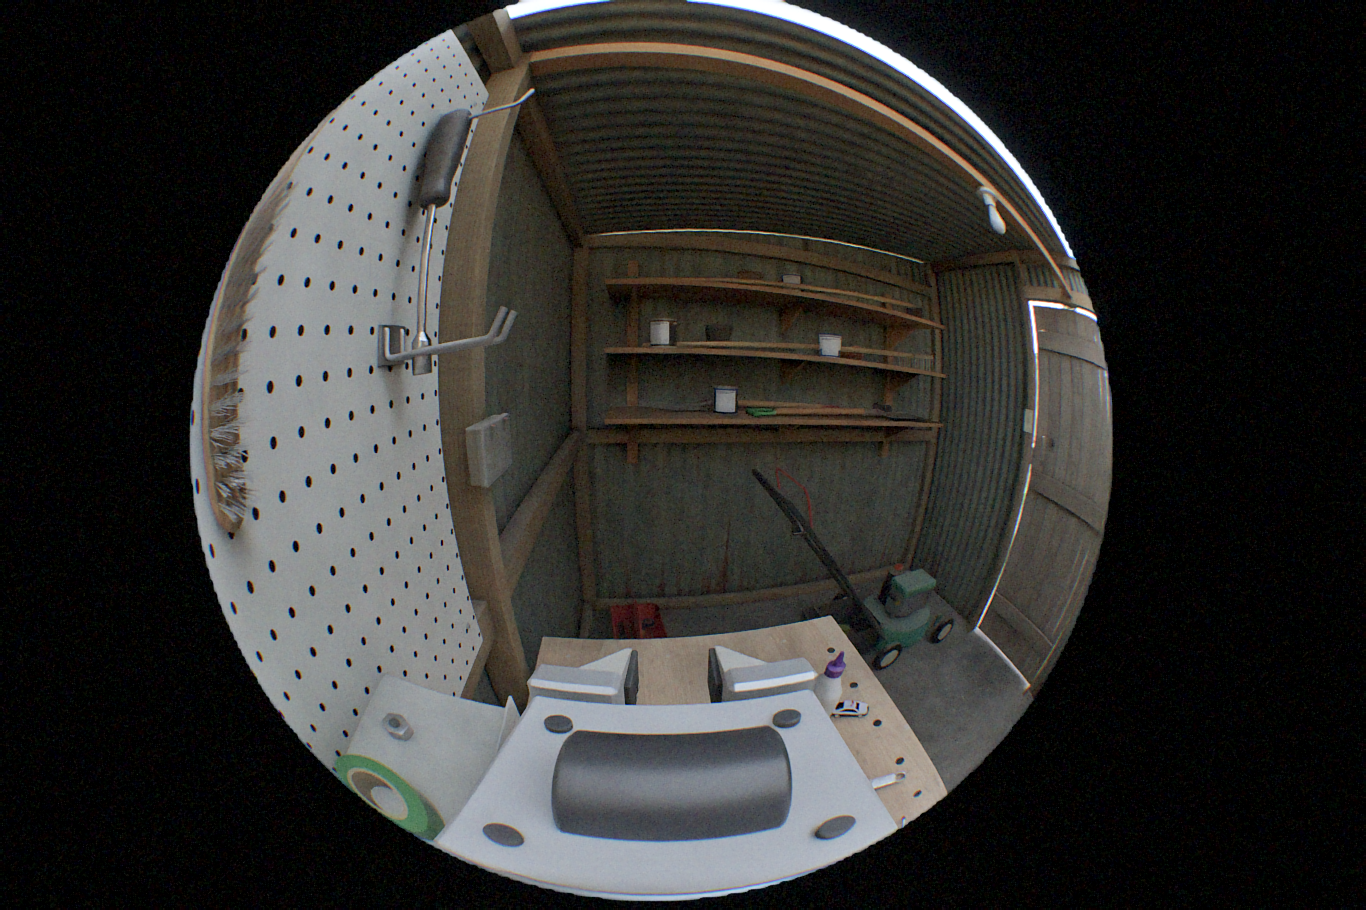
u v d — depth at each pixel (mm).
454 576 312
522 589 905
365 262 157
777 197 1304
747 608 2139
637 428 1931
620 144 852
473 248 405
